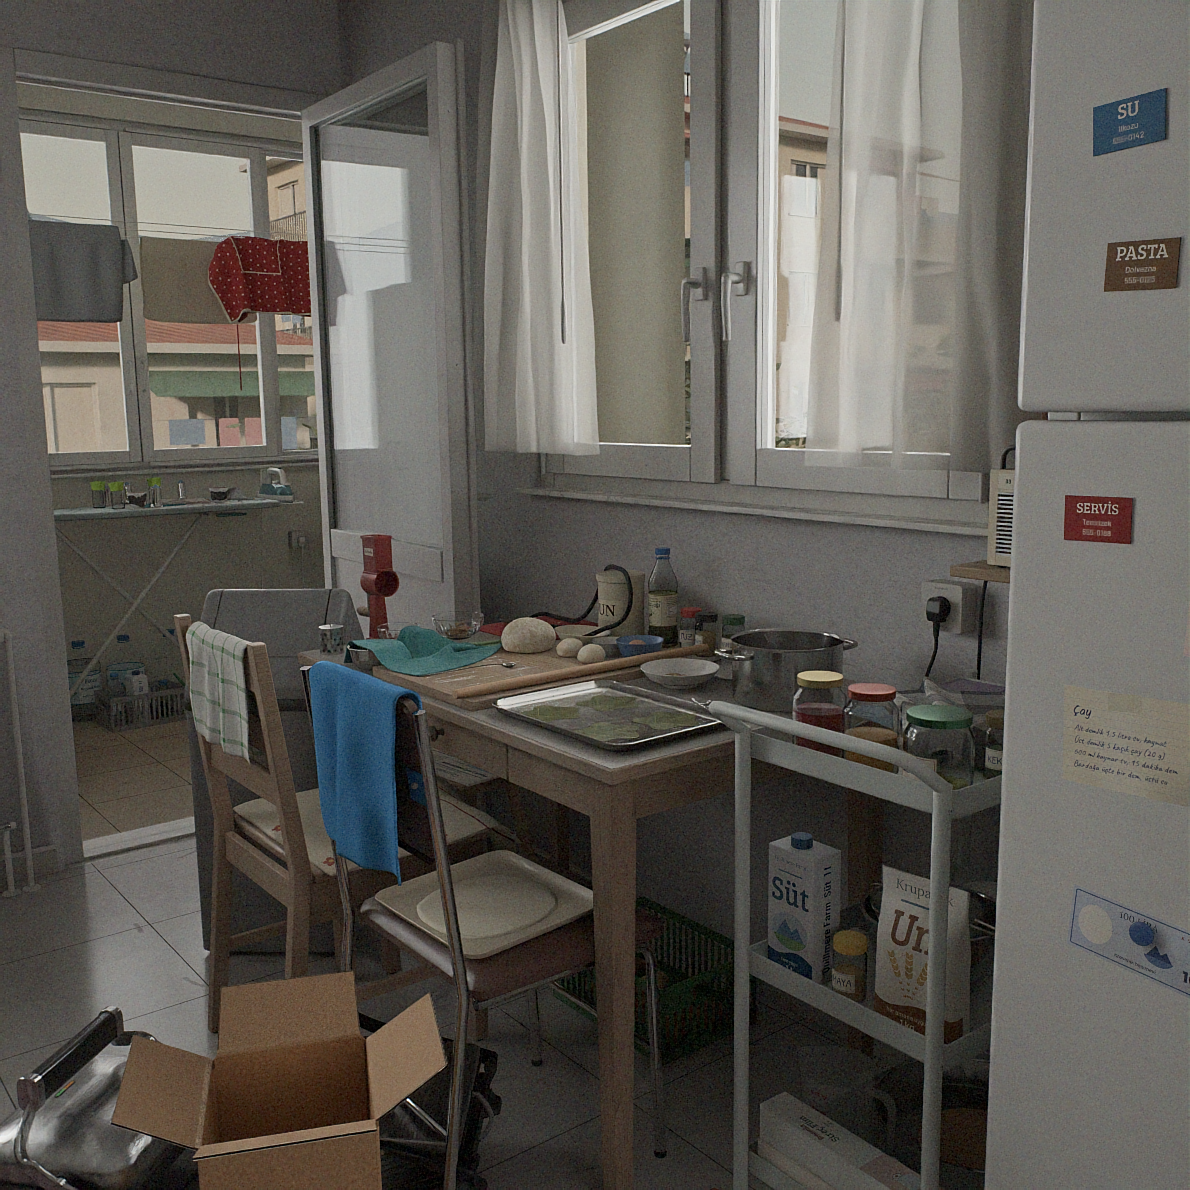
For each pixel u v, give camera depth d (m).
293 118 3.585
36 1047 2.421
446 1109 1.883
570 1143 2.083
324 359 3.584
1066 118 1.155
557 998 2.585
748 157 2.371
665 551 2.558
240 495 5.162
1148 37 1.085
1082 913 1.235
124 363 5.008
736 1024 1.750
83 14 3.123
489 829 2.327
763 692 2.043
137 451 5.083
